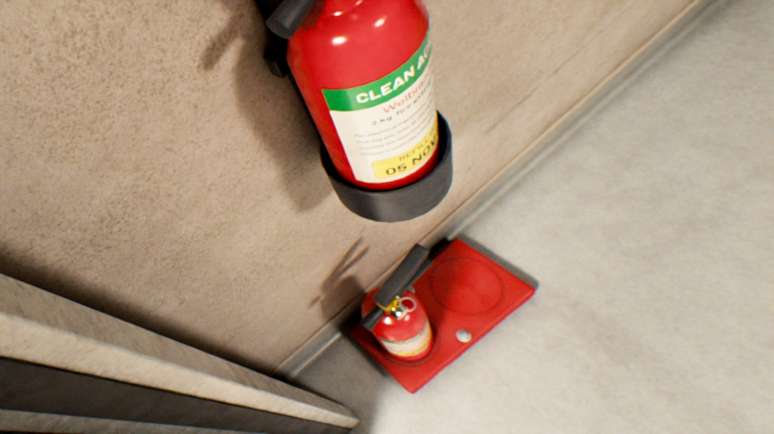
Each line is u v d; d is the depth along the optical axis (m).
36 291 0.270
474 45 0.618
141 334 0.351
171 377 0.366
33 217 0.429
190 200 0.527
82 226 0.468
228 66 0.431
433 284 1.005
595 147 0.979
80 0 0.326
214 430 0.513
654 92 0.963
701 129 0.895
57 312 0.270
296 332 0.981
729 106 0.887
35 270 0.474
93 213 0.464
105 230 0.489
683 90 0.937
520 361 0.898
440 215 0.967
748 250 0.792
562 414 0.834
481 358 0.934
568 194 0.970
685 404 0.758
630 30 0.848
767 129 0.844
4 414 0.279
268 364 1.022
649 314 0.827
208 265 0.635
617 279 0.870
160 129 0.438
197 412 0.438
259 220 0.627
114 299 0.576
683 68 0.953
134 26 0.359
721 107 0.893
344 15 0.316
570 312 0.888
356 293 1.014
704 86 0.921
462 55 0.619
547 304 0.912
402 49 0.318
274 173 0.576
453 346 0.937
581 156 0.986
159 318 0.660
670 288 0.826
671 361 0.787
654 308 0.826
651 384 0.789
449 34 0.574
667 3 0.854
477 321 0.932
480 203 1.038
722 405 0.736
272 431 0.639
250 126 0.499
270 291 0.788
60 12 0.325
